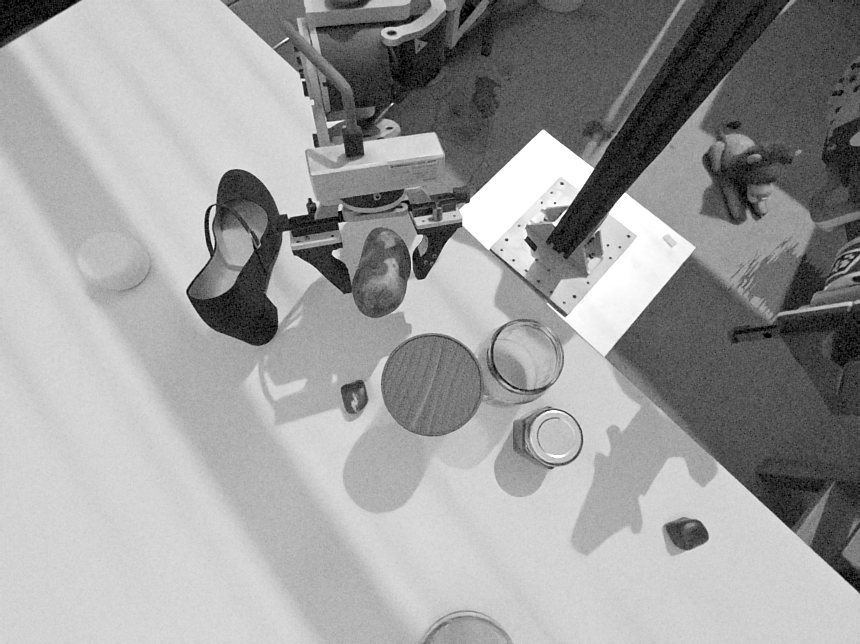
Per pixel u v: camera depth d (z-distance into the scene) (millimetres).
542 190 946
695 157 1537
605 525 456
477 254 533
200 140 565
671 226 1463
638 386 1318
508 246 898
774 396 1320
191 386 483
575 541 451
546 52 1642
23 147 556
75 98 577
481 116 1559
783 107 1603
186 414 475
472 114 1561
